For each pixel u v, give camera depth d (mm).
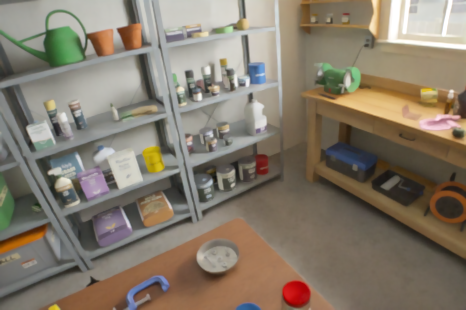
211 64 2234
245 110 2207
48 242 1640
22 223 1497
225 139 2102
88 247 1856
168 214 2038
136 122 1620
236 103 2518
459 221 1477
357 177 2083
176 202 2252
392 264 1596
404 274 1516
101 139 1983
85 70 1740
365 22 2026
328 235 1901
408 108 1591
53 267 1697
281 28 2456
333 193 2316
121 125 1597
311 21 2392
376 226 1907
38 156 1375
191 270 898
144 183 1806
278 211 2199
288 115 2934
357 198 2216
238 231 1044
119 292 833
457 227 1528
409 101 1773
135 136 2123
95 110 1880
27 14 1431
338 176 2194
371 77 2144
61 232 1600
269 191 2450
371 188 2001
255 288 812
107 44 1415
